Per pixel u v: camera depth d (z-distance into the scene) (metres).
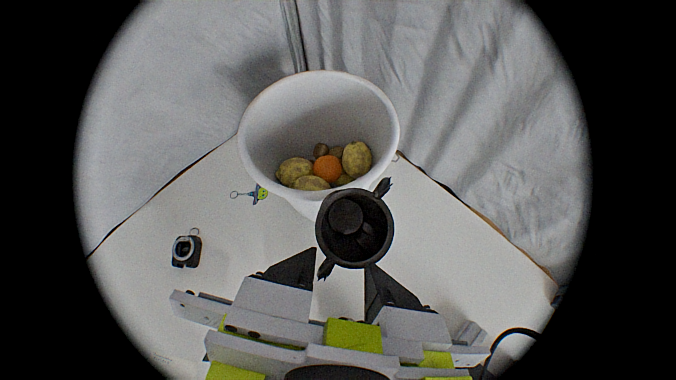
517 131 0.370
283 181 0.527
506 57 0.307
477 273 0.524
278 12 0.596
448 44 0.367
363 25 0.478
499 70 0.329
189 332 0.492
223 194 0.662
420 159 0.642
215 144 0.734
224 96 0.649
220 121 0.690
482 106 0.395
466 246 0.556
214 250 0.586
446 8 0.330
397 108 0.573
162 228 0.620
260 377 0.105
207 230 0.612
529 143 0.365
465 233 0.571
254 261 0.569
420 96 0.500
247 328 0.104
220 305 0.120
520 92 0.330
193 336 0.488
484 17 0.294
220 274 0.556
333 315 0.503
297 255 0.175
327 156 0.530
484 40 0.319
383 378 0.096
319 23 0.572
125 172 0.559
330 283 0.536
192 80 0.546
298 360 0.098
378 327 0.111
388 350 0.110
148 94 0.492
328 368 0.093
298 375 0.095
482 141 0.451
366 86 0.451
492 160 0.453
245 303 0.116
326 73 0.473
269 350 0.099
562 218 0.386
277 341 0.107
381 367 0.094
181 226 0.621
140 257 0.582
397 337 0.119
